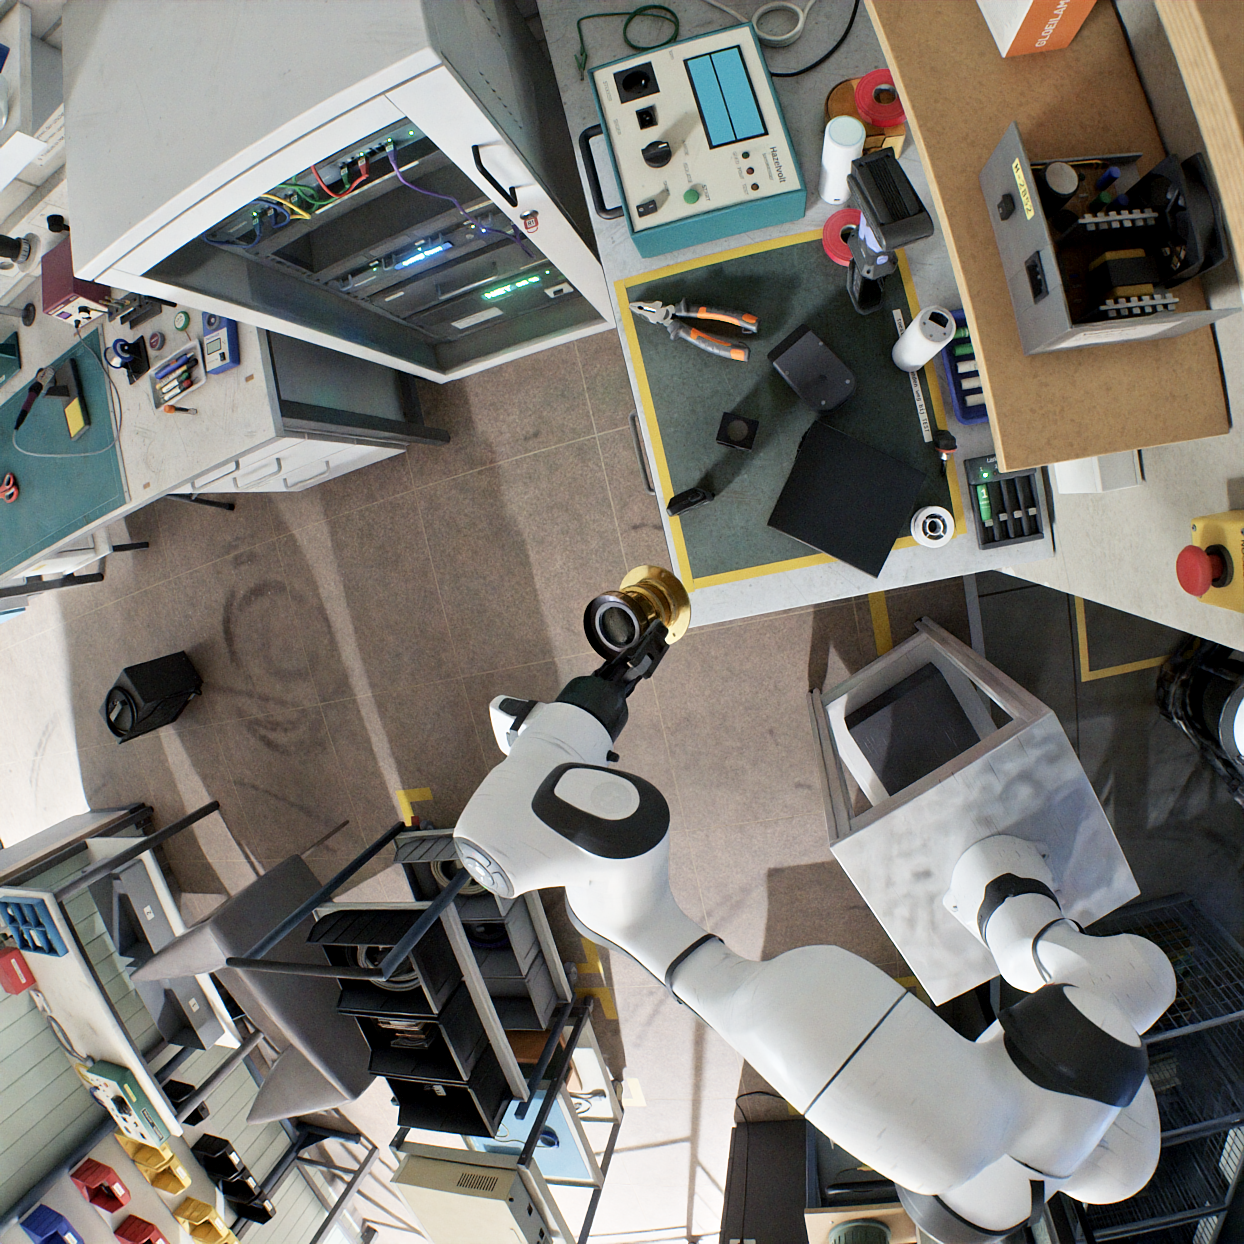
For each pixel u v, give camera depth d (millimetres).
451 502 1894
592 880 502
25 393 1226
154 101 576
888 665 1582
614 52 792
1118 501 620
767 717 1829
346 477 1951
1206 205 305
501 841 497
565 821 499
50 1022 1758
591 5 779
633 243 855
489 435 1828
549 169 908
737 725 1852
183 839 2485
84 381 1173
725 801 1907
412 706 2064
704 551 928
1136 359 407
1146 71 347
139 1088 1666
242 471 1348
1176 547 522
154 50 562
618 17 777
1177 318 331
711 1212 2331
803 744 1823
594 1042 2018
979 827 900
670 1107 2221
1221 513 413
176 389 1101
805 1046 353
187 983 2085
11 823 2893
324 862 2303
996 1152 322
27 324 1181
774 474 886
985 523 813
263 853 2374
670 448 908
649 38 777
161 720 2216
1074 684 1623
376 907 1510
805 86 753
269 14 527
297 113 547
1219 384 394
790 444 873
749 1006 399
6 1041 1616
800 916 1935
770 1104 2125
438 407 1842
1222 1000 1682
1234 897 1614
